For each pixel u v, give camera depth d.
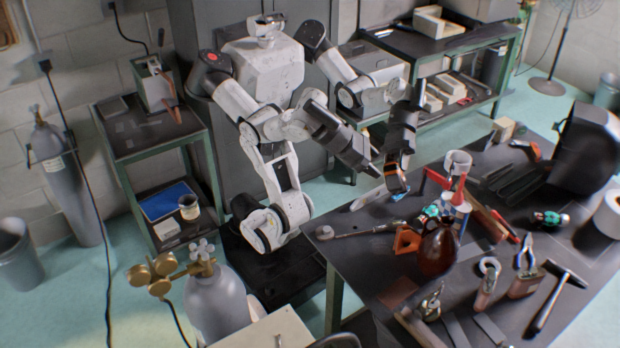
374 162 2.822
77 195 2.153
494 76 3.579
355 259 1.273
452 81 3.226
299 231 1.926
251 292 2.013
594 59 3.706
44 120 2.021
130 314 2.056
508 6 2.800
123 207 2.594
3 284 2.158
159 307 2.094
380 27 2.865
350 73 1.498
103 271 2.262
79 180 2.146
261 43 1.372
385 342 1.624
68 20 1.836
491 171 1.592
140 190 2.600
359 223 1.389
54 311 2.046
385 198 1.481
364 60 2.490
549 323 1.080
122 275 2.245
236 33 1.456
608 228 1.309
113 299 2.122
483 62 3.582
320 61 1.515
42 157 1.940
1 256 1.892
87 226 2.285
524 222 1.383
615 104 3.415
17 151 2.017
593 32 3.616
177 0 1.877
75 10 1.830
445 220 1.115
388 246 1.311
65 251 2.366
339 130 1.048
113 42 2.020
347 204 1.459
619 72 3.532
